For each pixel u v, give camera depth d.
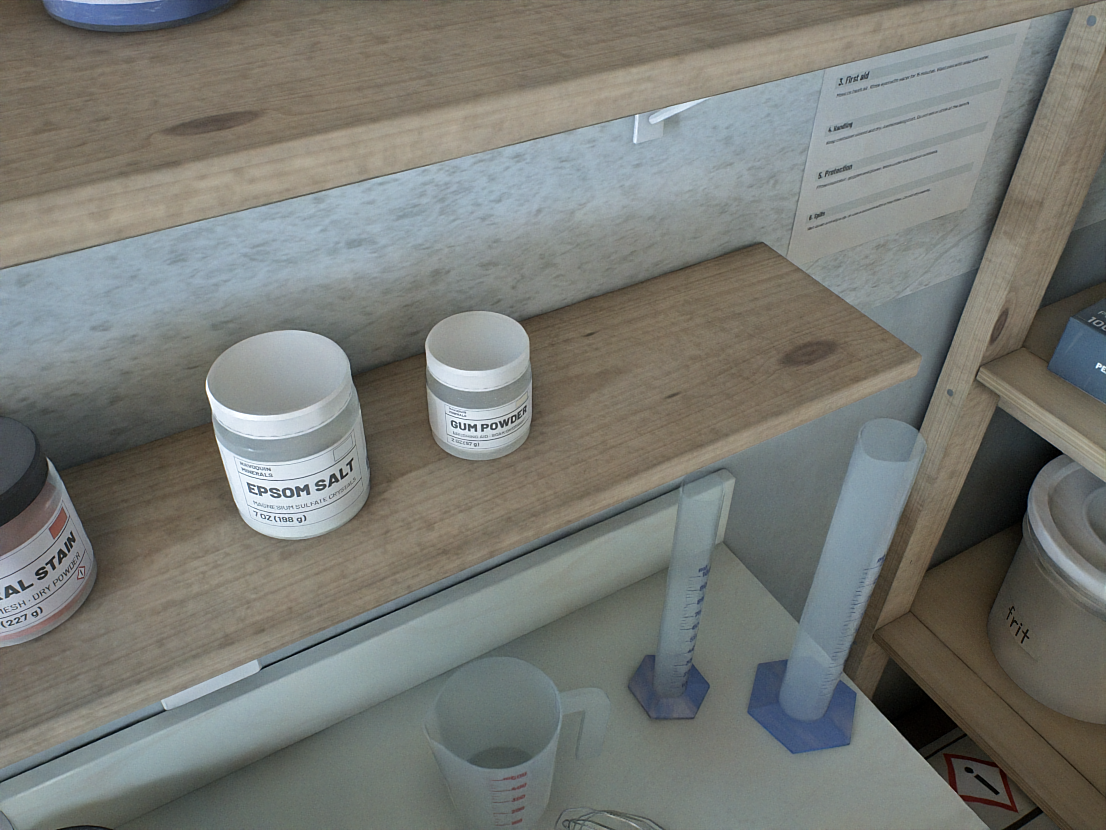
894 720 1.703
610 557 0.868
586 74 0.324
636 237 0.677
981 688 1.182
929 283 0.913
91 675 0.444
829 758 0.785
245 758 0.764
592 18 0.365
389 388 0.602
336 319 0.587
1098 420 0.894
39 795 0.668
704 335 0.649
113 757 0.684
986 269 0.910
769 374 0.619
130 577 0.487
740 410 0.592
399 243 0.578
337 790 0.758
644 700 0.818
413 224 0.575
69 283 0.489
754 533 1.028
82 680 0.442
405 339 0.624
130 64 0.325
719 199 0.698
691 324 0.659
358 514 0.522
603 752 0.786
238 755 0.757
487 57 0.334
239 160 0.278
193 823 0.737
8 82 0.312
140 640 0.459
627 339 0.645
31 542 0.429
